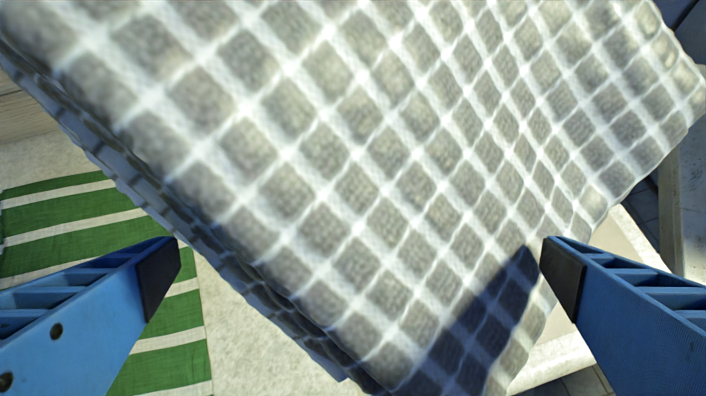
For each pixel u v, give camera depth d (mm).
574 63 127
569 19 124
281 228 82
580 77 129
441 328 102
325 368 130
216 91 74
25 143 547
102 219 490
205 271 459
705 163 616
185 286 450
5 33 63
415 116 97
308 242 84
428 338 99
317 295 86
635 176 139
